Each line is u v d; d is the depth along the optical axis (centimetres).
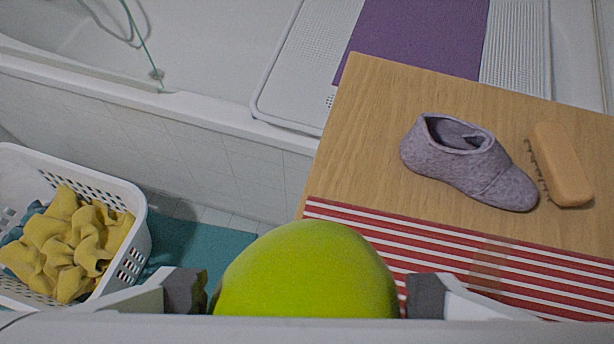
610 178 41.5
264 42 146.3
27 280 113.9
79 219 113.3
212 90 138.6
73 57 127.9
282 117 82.5
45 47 118.7
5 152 112.5
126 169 126.8
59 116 104.3
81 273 109.1
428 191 39.8
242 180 106.5
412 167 39.6
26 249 112.4
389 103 45.1
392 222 37.8
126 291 10.4
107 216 121.0
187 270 12.1
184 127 88.9
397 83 46.7
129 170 126.8
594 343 7.0
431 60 84.6
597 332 7.3
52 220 114.5
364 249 12.4
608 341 7.0
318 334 7.1
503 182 37.3
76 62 87.5
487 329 7.4
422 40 87.5
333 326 7.4
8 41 89.7
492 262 36.3
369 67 47.7
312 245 11.9
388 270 12.9
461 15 92.3
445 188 40.1
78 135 112.6
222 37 148.7
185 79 140.4
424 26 89.8
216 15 143.2
